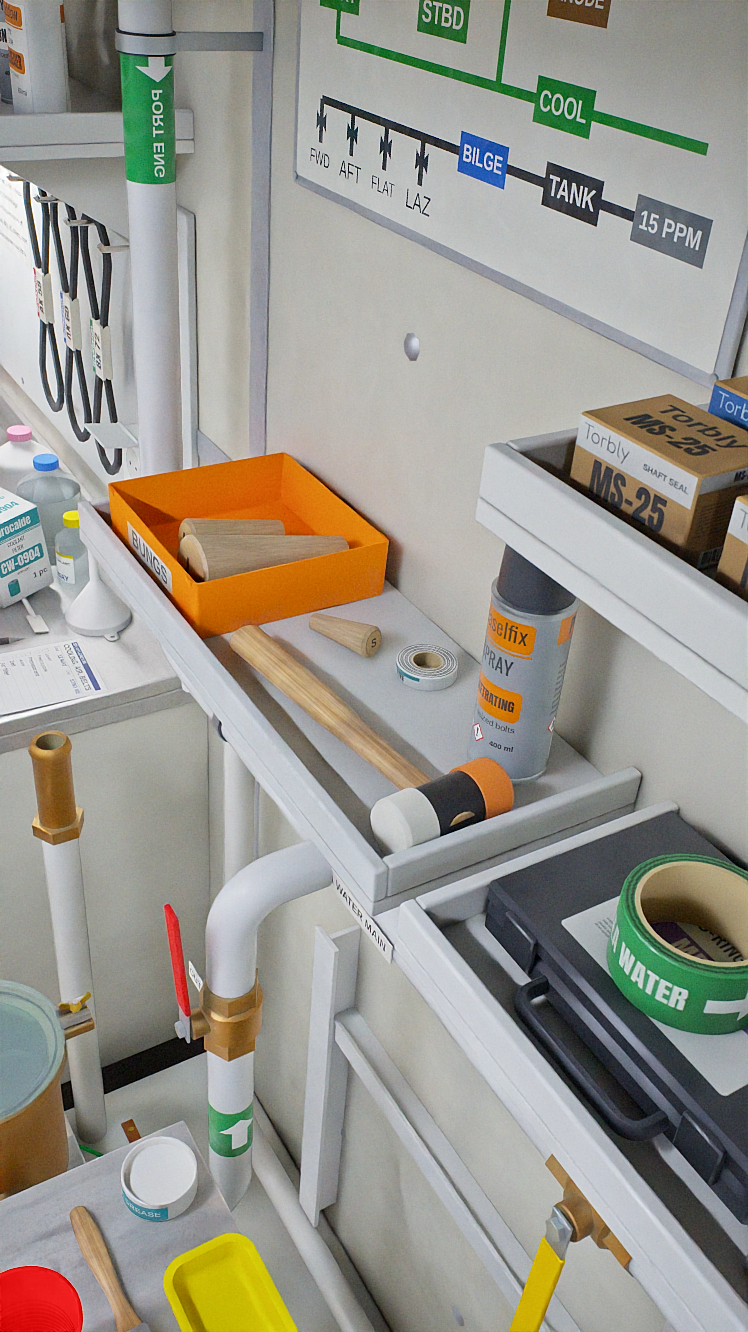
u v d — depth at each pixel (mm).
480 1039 717
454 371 988
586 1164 643
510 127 840
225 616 1062
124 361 1658
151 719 1701
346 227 1081
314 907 1568
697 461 537
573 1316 1214
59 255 1669
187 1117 1968
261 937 1790
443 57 886
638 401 594
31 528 1810
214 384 1432
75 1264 1071
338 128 1036
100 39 1479
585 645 925
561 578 569
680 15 688
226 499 1257
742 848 826
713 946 736
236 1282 1066
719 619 484
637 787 905
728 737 811
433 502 1067
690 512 534
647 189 743
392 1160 1546
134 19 1044
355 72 992
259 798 1649
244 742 948
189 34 1088
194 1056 2180
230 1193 1312
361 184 1026
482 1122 1288
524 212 849
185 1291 1054
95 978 1929
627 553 523
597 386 840
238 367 1360
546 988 736
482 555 1019
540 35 792
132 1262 1076
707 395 752
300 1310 1719
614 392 826
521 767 916
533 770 923
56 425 2040
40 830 1524
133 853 1824
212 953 1099
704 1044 673
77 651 1749
